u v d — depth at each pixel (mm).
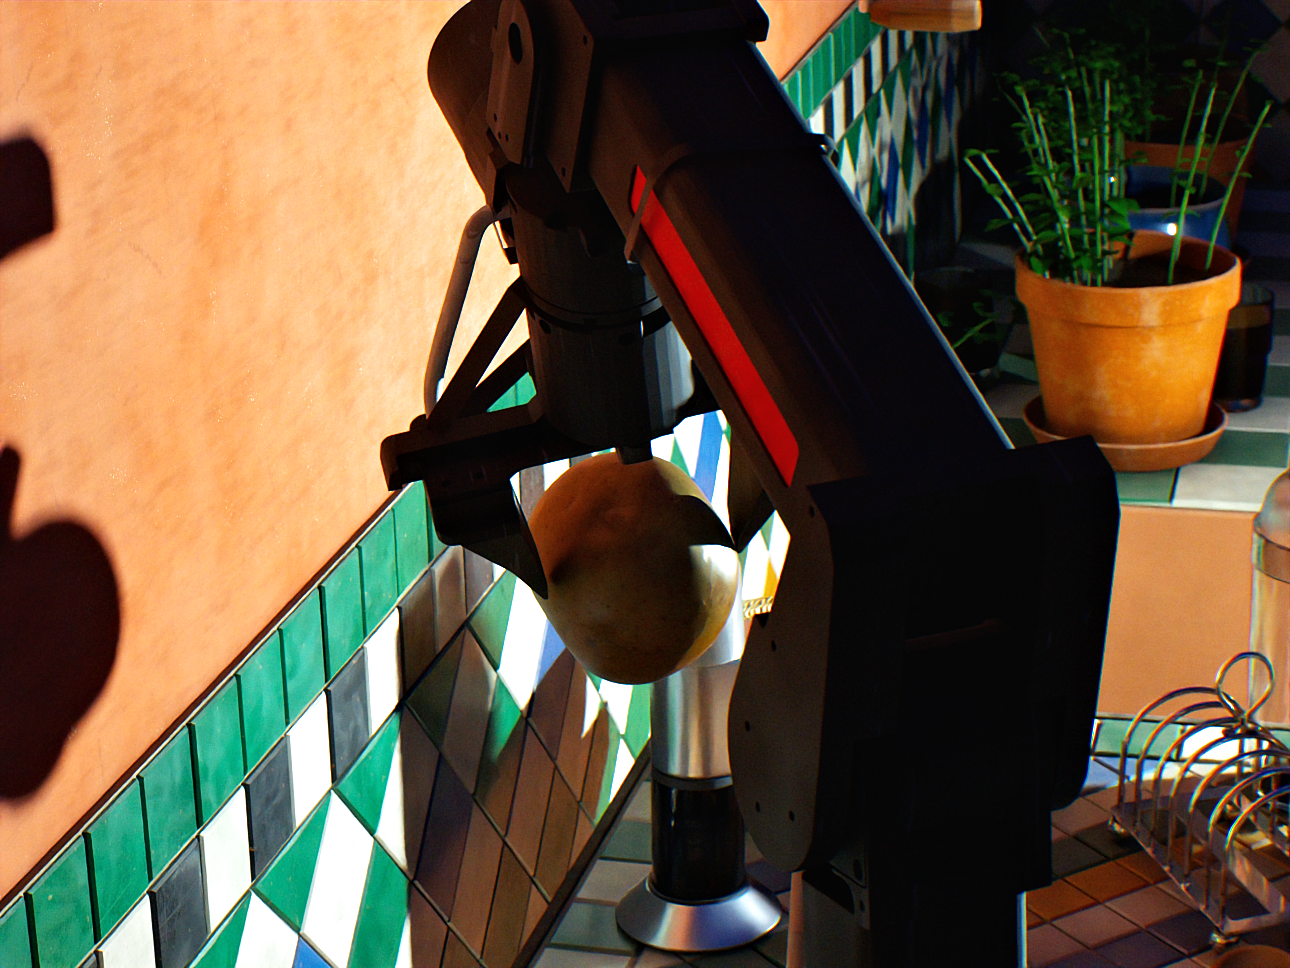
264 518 1224
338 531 1310
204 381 1156
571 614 1075
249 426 1203
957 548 736
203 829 1165
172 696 1142
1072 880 1449
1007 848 761
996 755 743
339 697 1302
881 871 741
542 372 986
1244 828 1480
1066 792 758
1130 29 2862
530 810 1607
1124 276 2441
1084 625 733
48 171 1016
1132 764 1570
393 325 1366
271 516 1232
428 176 1405
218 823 1176
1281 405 2505
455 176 1444
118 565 1088
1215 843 1433
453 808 1472
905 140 2744
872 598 711
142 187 1091
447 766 1459
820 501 711
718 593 1058
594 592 1061
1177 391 2354
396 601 1370
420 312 1403
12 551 1005
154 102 1098
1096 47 2888
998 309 2857
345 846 1323
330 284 1284
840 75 2398
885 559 708
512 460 1007
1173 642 2342
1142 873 1447
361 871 1346
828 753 728
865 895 743
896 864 741
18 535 1008
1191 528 2307
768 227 794
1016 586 760
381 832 1369
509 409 1015
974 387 752
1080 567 725
